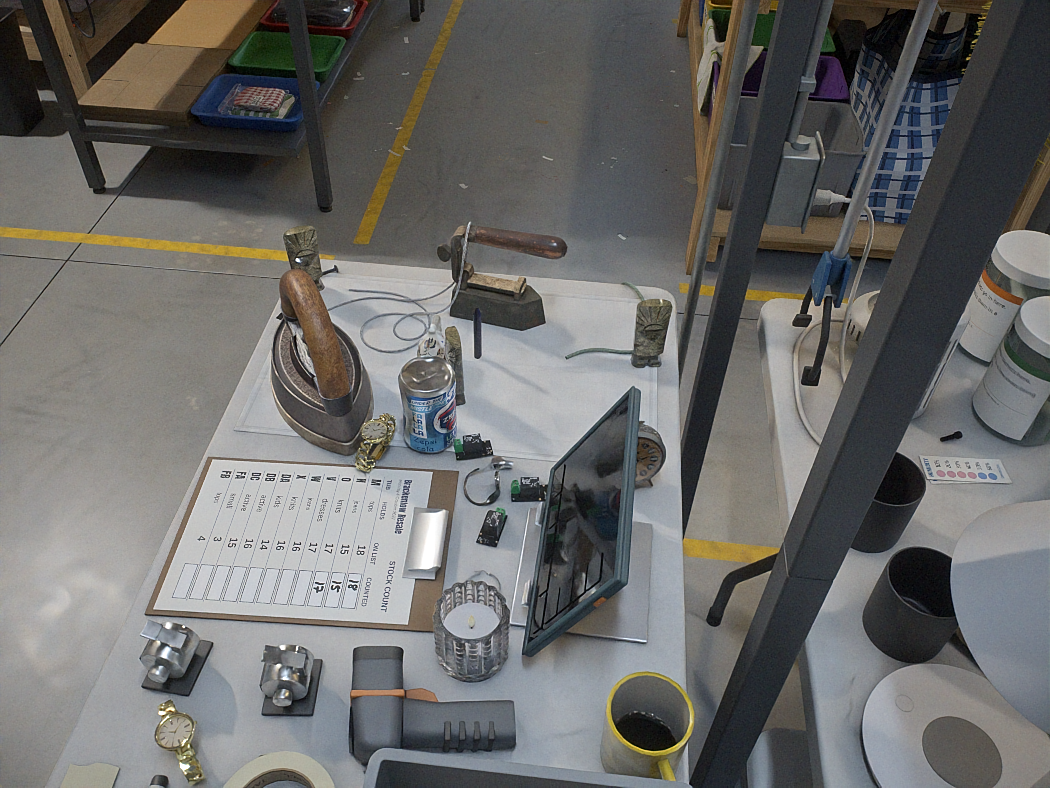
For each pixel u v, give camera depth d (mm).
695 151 3054
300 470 1116
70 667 1718
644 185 2997
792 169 1139
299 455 1139
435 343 1222
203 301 2508
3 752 1599
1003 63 441
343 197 2900
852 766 873
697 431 1506
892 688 913
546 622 902
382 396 1217
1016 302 1208
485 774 737
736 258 1254
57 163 3004
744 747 991
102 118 2770
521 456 1146
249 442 1153
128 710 895
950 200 496
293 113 2830
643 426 1073
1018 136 466
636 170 3064
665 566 1033
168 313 2468
